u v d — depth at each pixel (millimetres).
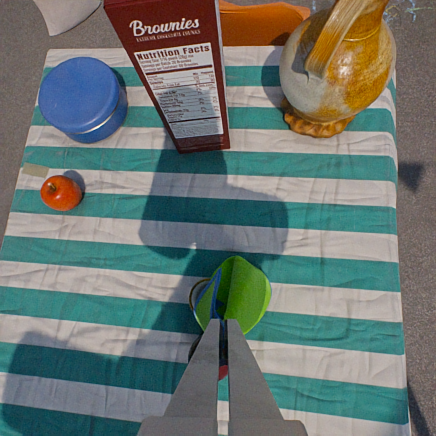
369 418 391
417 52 1318
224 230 471
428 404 1010
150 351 440
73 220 503
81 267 482
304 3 1444
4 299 483
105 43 1519
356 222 451
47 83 502
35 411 438
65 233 499
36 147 545
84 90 491
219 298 379
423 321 1069
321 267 442
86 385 439
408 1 1383
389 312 417
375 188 460
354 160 474
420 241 1134
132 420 421
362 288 429
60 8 1433
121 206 499
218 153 502
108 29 1538
